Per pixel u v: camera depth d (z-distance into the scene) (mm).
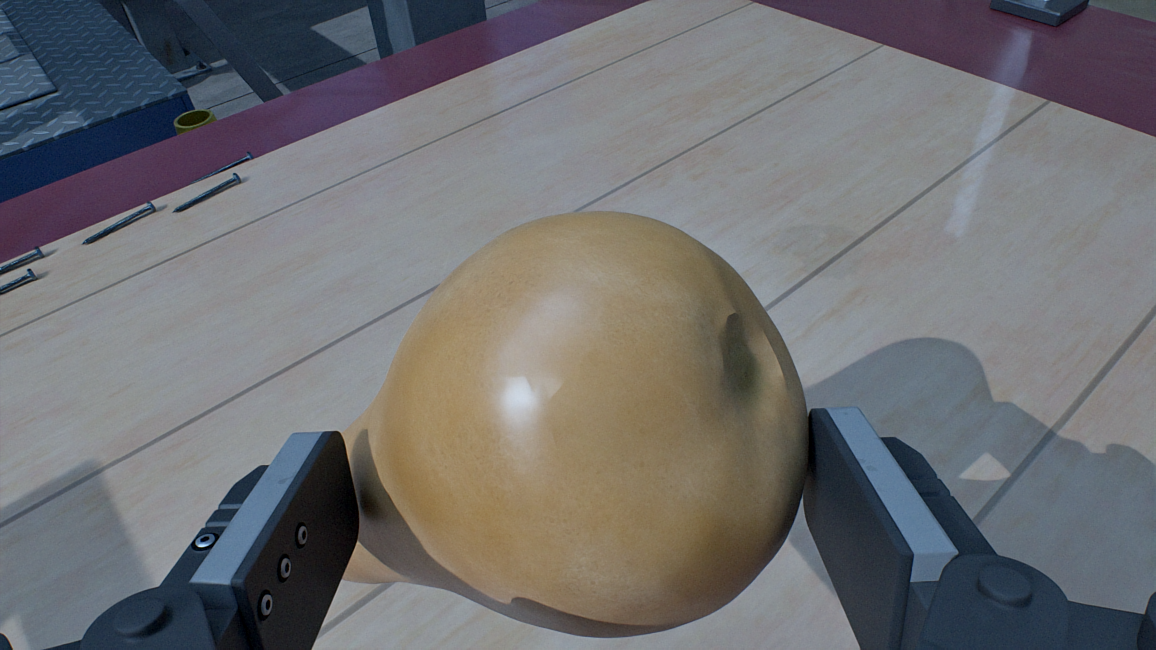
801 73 571
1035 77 555
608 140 513
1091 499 293
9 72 1165
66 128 1029
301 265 430
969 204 439
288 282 419
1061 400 330
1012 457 310
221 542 93
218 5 2752
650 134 516
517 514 92
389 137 532
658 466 93
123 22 2686
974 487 300
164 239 456
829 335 367
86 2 1404
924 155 479
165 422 348
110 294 420
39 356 386
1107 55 576
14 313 412
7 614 281
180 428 345
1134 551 276
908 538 86
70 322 404
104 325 401
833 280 396
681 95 554
